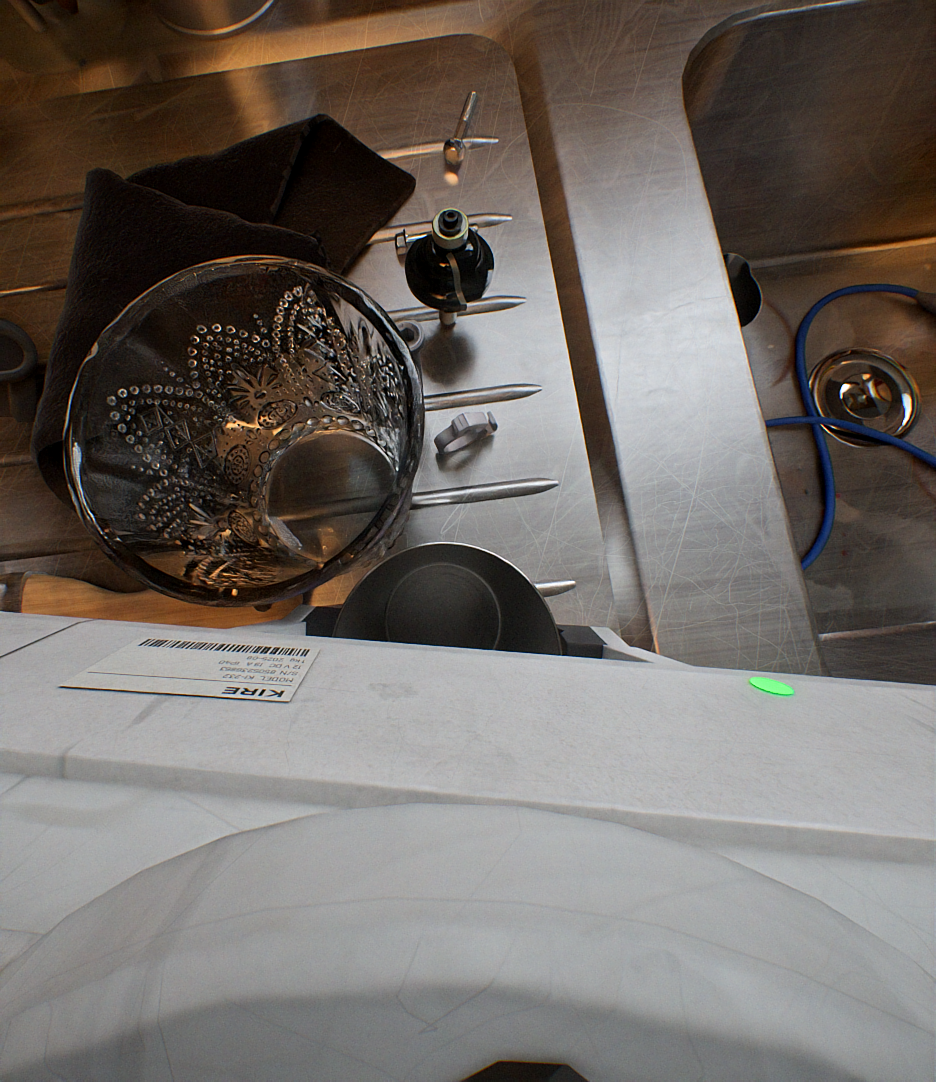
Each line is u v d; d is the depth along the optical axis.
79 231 0.212
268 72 0.247
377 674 0.064
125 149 0.244
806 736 0.054
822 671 0.181
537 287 0.219
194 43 0.244
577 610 0.195
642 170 0.219
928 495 0.375
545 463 0.206
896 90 0.277
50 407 0.192
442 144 0.231
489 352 0.216
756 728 0.055
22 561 0.211
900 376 0.390
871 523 0.373
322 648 0.071
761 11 0.231
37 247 0.237
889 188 0.350
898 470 0.379
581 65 0.230
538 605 0.108
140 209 0.207
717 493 0.194
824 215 0.369
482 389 0.211
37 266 0.235
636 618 0.190
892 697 0.066
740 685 0.067
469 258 0.170
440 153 0.233
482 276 0.178
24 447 0.220
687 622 0.186
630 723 0.055
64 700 0.052
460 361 0.216
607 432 0.201
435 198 0.230
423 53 0.244
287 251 0.209
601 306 0.209
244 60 0.247
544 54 0.232
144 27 0.248
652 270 0.211
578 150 0.223
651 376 0.203
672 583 0.189
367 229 0.222
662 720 0.056
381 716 0.053
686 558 0.190
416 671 0.065
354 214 0.225
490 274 0.179
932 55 0.260
